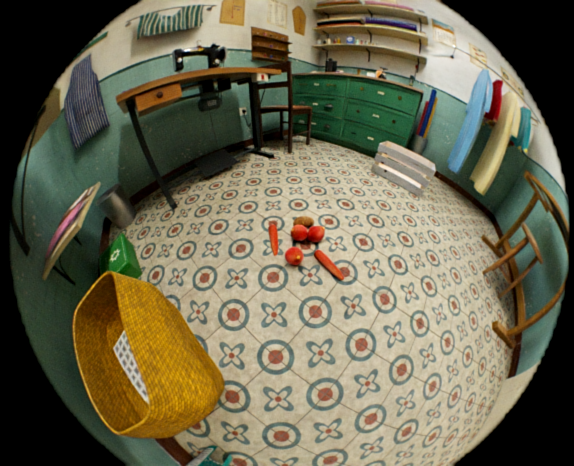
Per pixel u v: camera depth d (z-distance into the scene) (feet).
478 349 0.768
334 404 0.887
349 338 1.341
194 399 0.508
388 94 2.762
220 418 0.731
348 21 1.630
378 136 3.943
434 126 3.305
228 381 1.029
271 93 4.163
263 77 2.141
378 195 3.036
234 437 0.593
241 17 1.220
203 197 2.914
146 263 1.838
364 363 1.146
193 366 0.750
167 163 3.194
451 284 1.602
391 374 1.010
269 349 1.286
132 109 1.194
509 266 1.441
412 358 1.073
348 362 1.174
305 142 5.353
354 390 0.966
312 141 5.495
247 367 1.150
